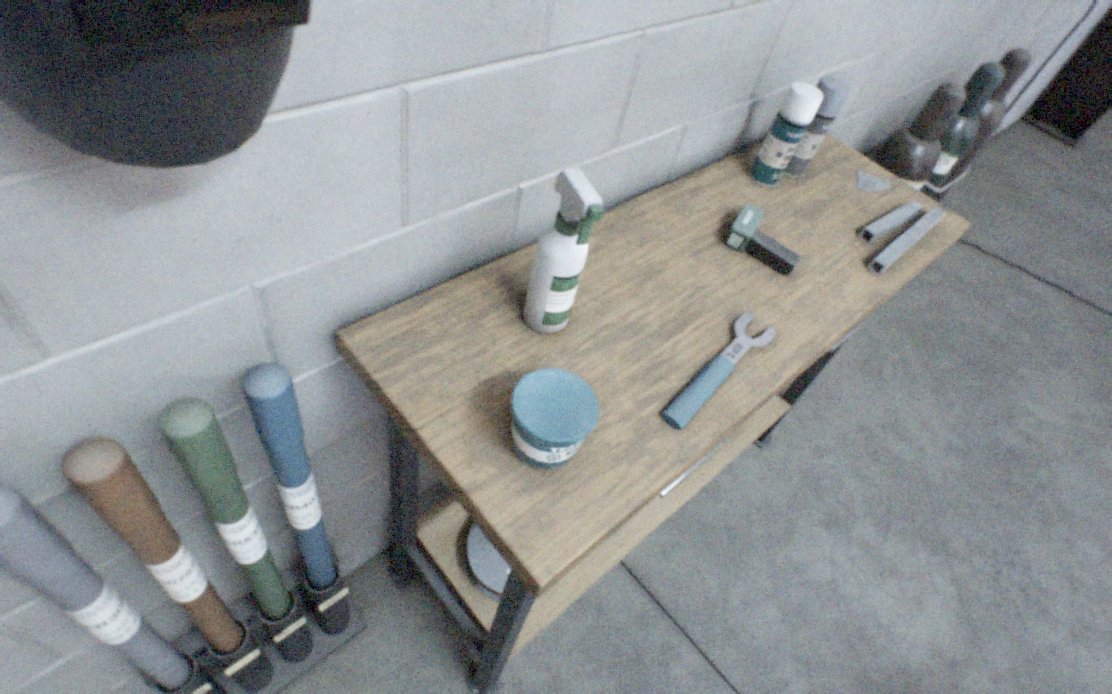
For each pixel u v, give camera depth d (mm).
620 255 1073
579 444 760
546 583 695
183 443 684
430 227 876
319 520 1021
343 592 1262
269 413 748
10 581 783
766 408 1815
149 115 370
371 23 615
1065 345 2643
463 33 697
